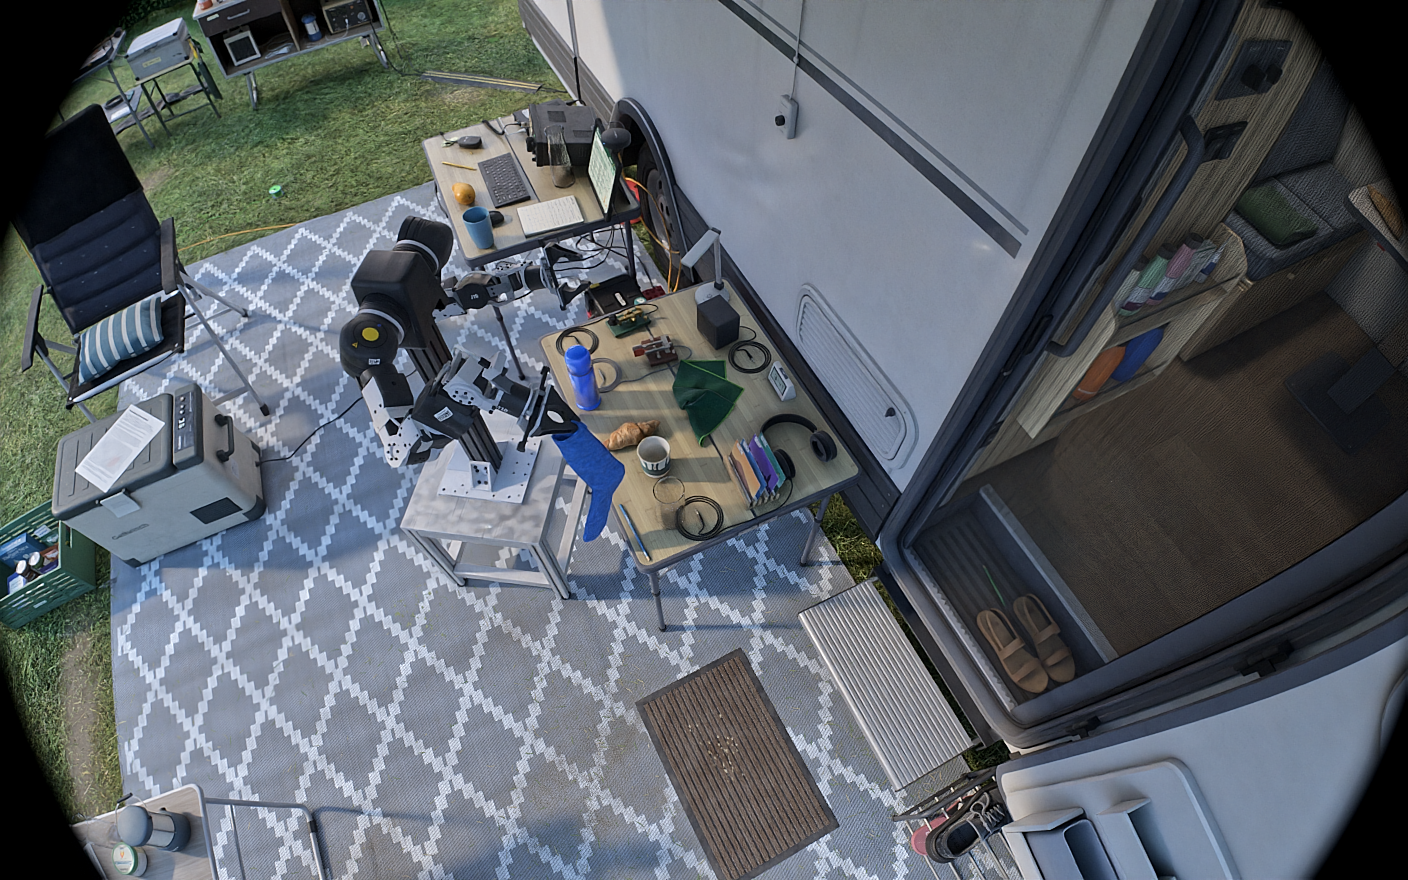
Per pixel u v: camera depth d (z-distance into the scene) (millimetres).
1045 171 850
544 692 1976
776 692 1985
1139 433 1857
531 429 1077
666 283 2906
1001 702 1558
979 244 1027
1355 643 571
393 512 2300
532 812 1792
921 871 1714
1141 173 760
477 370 1028
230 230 3160
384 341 1151
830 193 1373
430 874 1694
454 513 1776
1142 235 873
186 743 1844
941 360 1239
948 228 1080
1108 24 673
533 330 2772
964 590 1582
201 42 4535
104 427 1973
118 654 1981
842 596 1912
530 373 2648
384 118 3716
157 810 1311
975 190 987
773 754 1883
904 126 1076
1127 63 674
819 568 2203
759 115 1519
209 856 1270
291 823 1744
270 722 1896
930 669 2027
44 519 2117
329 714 1918
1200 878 826
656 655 2042
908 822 1740
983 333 1100
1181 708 856
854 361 1538
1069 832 1150
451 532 1745
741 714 1945
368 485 2357
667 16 1762
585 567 2197
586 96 2801
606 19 2233
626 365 1786
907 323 1296
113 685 1923
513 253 2066
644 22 1929
